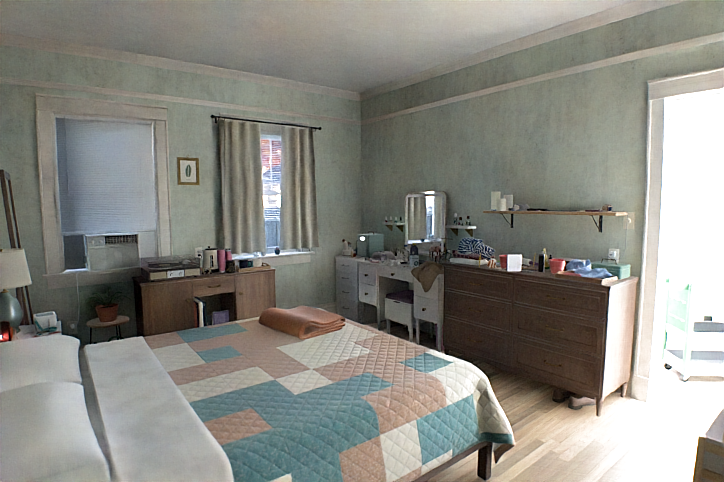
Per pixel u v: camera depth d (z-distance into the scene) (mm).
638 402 2721
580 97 2977
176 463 1193
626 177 2769
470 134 3791
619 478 1955
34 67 3098
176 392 1676
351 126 4994
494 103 3565
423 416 1693
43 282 3243
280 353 2154
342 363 2013
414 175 4402
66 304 3352
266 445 1318
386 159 4742
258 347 2246
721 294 2861
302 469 1351
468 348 3356
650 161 2629
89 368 1881
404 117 4465
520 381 3123
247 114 4199
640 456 2122
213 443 1306
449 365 1950
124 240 3499
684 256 3574
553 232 3219
